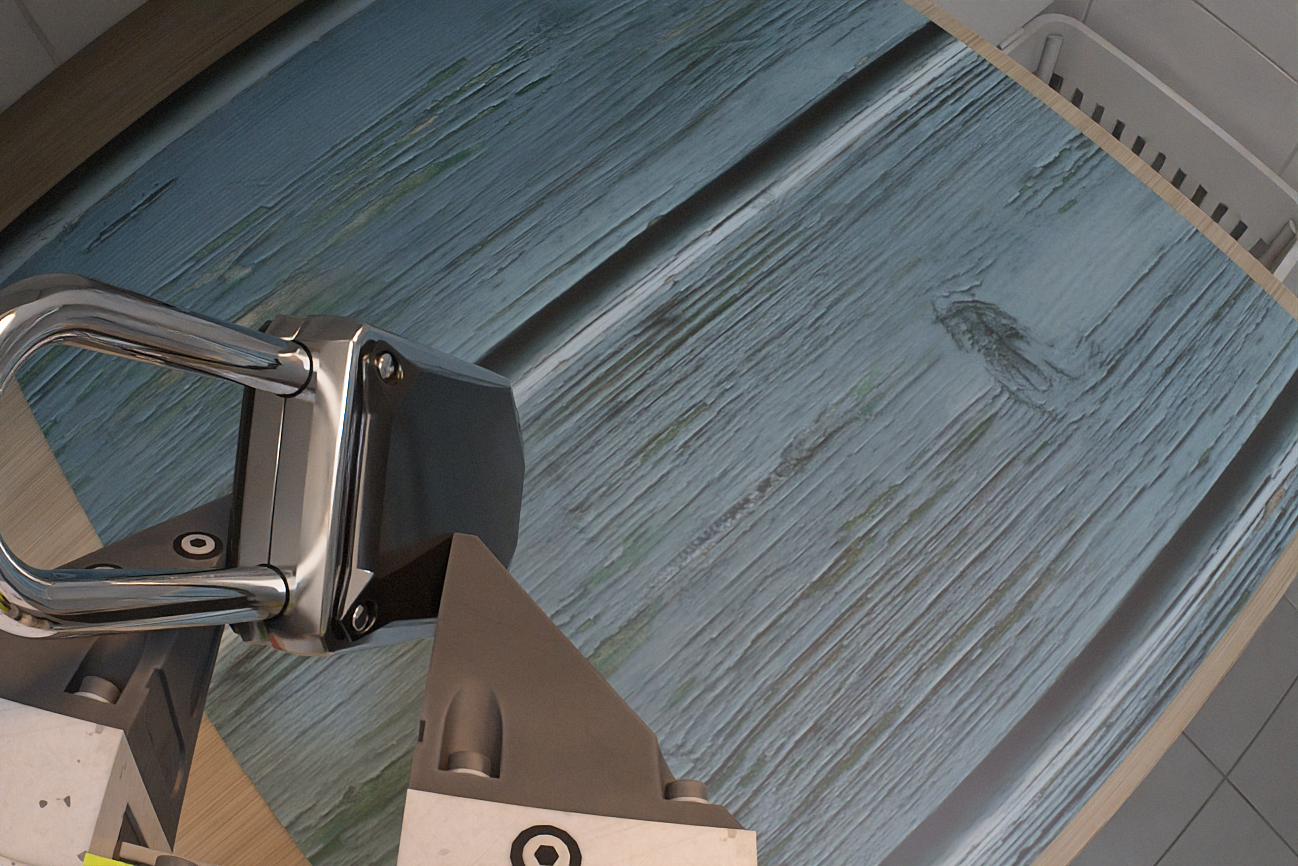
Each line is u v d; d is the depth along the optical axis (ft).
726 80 1.546
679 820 0.401
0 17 1.531
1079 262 1.387
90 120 1.627
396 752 1.173
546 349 1.374
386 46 1.624
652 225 1.443
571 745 0.431
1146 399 1.298
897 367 1.336
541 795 0.398
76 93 1.662
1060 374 1.319
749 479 1.286
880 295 1.380
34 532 1.314
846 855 1.099
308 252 1.462
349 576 0.486
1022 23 2.953
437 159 1.515
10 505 1.333
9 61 1.613
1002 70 1.542
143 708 0.386
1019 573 1.217
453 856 0.361
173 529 0.508
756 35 1.583
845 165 1.470
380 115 1.560
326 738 1.183
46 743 0.345
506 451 0.640
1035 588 1.208
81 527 1.313
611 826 0.385
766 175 1.468
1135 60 2.998
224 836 1.140
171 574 0.402
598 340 1.375
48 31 1.635
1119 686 1.151
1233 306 1.348
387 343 0.503
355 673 1.214
